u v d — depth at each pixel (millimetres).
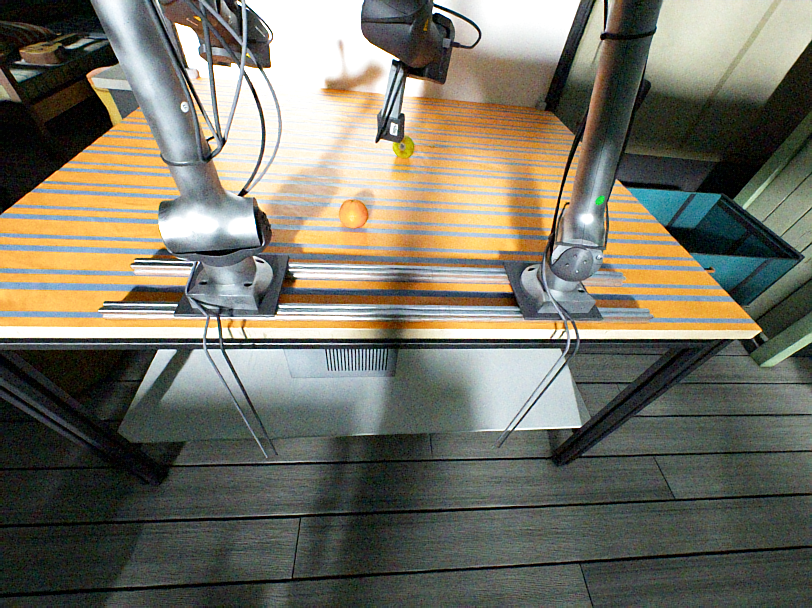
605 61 358
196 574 889
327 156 883
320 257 617
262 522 980
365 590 903
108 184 701
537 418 1035
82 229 602
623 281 663
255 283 492
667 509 1118
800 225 1462
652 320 597
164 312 478
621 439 1267
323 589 896
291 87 1208
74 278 526
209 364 1042
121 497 984
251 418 945
